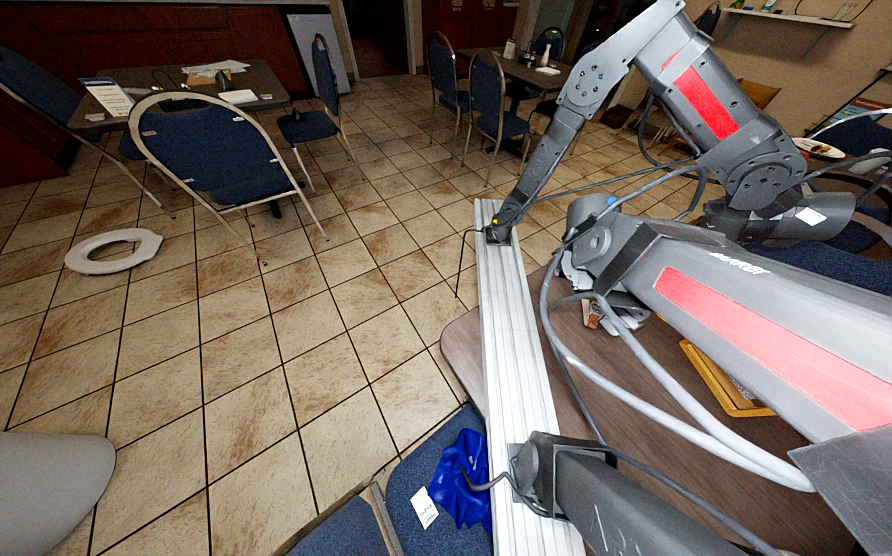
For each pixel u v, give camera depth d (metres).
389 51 4.266
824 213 0.272
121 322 1.207
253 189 1.216
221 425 0.976
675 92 0.272
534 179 0.442
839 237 0.801
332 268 1.490
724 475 0.386
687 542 0.118
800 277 0.099
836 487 0.070
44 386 1.020
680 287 0.133
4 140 1.627
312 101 3.092
